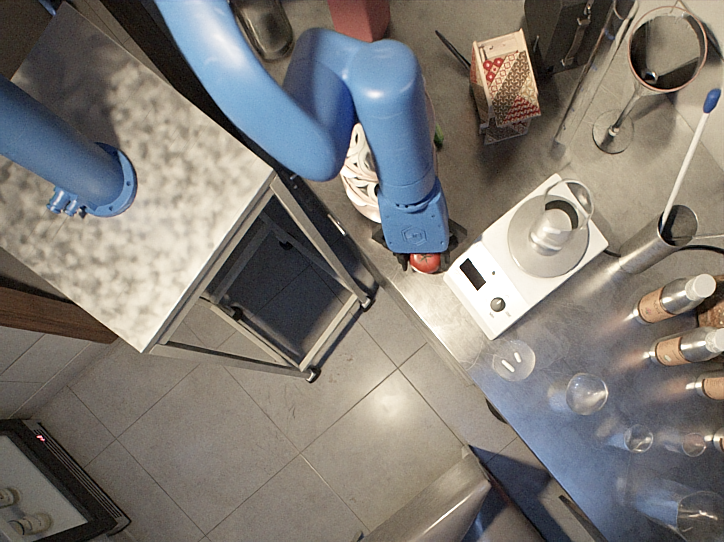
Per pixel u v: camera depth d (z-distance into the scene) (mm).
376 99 333
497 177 653
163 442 1582
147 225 631
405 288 666
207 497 1601
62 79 614
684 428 688
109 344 1551
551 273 591
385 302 1548
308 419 1580
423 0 632
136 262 636
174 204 629
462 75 641
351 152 514
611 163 653
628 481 695
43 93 615
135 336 644
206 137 622
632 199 658
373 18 583
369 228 658
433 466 1599
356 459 1594
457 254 662
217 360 858
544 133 649
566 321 672
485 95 573
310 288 1541
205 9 266
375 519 1614
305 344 1558
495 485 1182
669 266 667
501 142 649
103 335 1483
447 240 536
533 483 1608
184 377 1563
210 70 292
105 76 614
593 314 672
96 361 1556
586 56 621
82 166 550
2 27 1049
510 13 634
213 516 1607
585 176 655
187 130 621
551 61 612
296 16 632
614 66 642
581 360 678
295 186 1023
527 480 1607
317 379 1568
